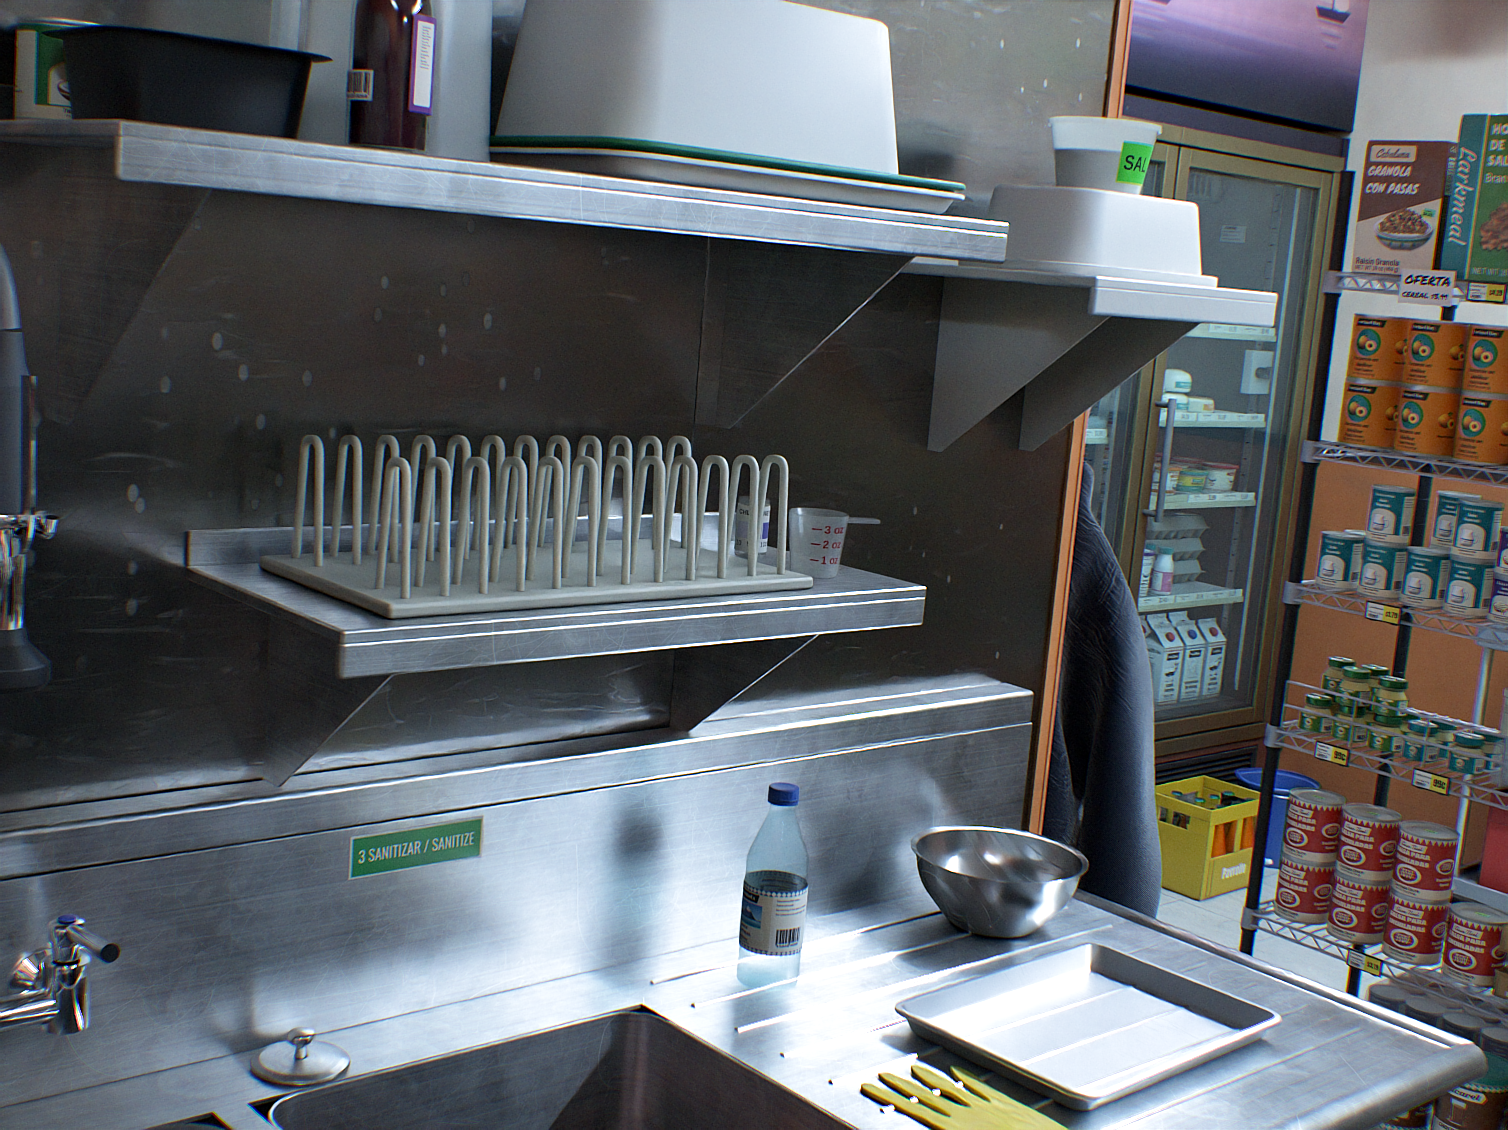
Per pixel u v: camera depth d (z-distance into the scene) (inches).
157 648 60.29
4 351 46.36
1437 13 204.92
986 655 88.19
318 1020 64.53
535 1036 66.33
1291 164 206.46
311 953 63.88
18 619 47.41
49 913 57.31
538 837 69.62
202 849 62.00
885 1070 65.71
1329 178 211.84
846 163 62.54
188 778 61.81
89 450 57.65
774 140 60.39
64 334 56.06
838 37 62.00
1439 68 205.02
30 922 56.95
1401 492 128.37
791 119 60.82
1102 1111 63.87
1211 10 192.15
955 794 85.37
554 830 70.07
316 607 55.50
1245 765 222.49
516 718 70.43
